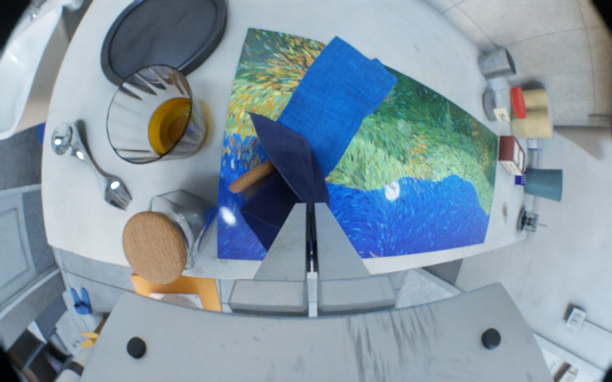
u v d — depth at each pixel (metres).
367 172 0.258
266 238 0.172
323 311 0.052
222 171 0.207
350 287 0.058
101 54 0.111
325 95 0.221
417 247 0.310
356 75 0.229
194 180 0.201
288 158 0.159
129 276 0.866
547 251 0.473
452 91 0.295
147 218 0.104
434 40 0.269
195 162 0.198
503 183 0.407
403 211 0.287
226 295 1.074
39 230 0.475
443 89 0.287
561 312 0.300
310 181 0.149
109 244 0.172
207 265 0.218
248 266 0.233
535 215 0.443
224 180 0.209
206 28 0.158
